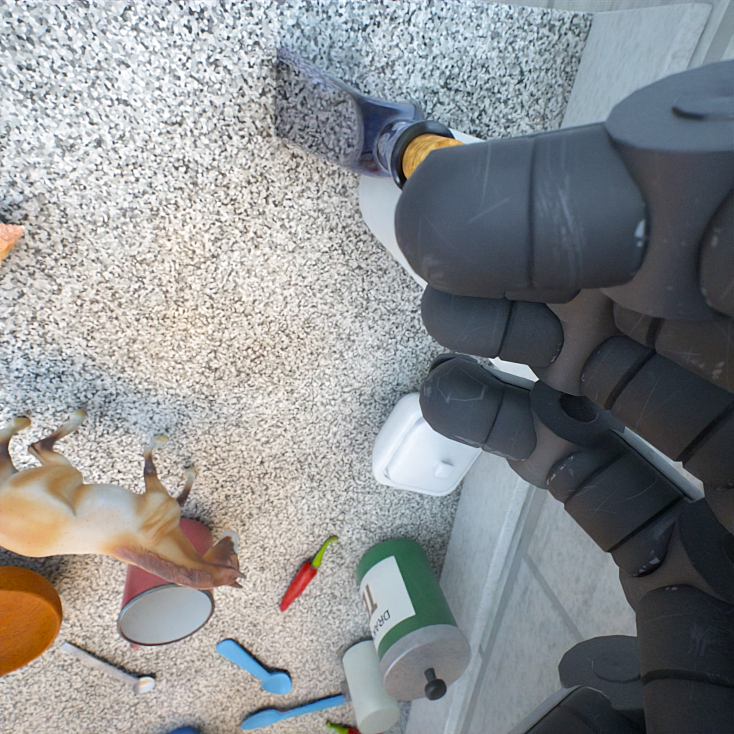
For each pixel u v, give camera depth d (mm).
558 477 138
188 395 487
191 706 724
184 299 439
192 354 467
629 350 115
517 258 66
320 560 638
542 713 130
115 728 698
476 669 700
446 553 716
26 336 423
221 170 397
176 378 475
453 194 66
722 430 105
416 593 606
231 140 389
